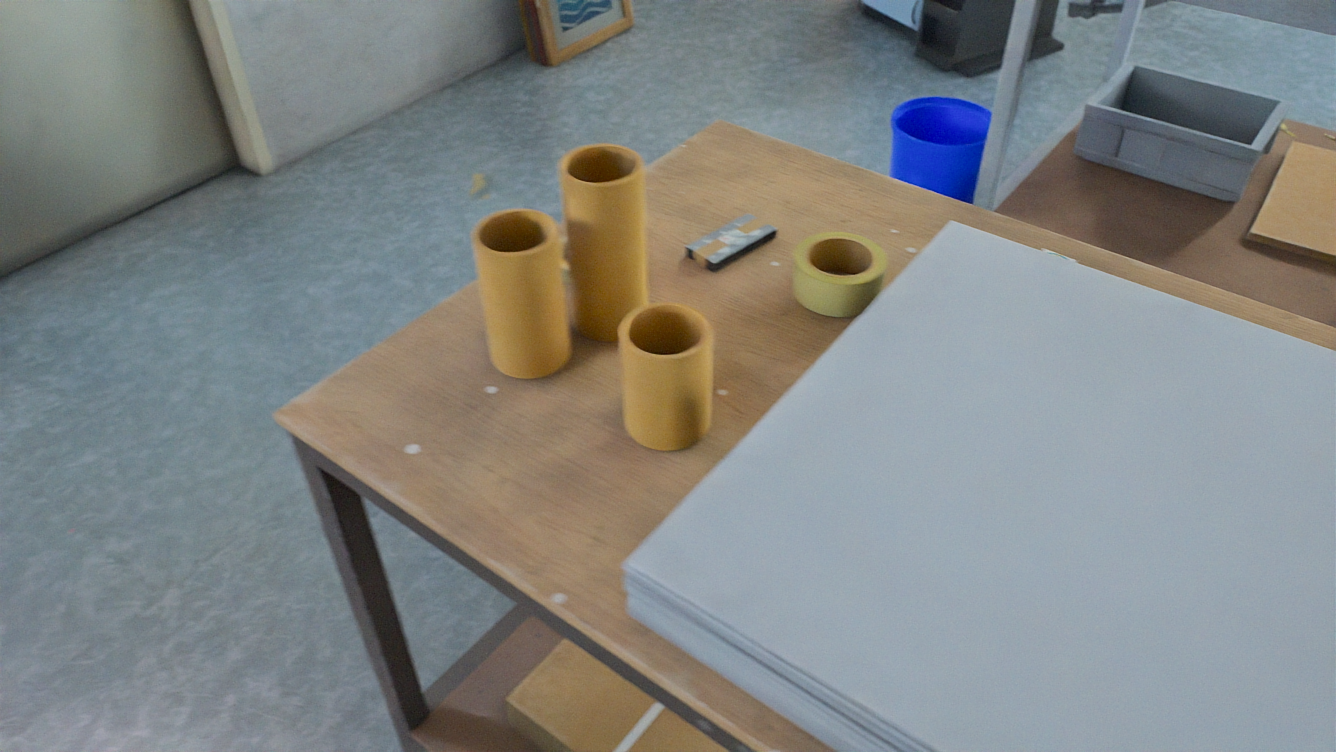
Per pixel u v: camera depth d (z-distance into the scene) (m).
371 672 1.672
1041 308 1.028
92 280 2.529
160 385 2.224
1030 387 0.938
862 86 3.287
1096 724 0.682
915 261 1.094
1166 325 1.005
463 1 3.257
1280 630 0.736
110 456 2.060
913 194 1.349
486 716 1.434
